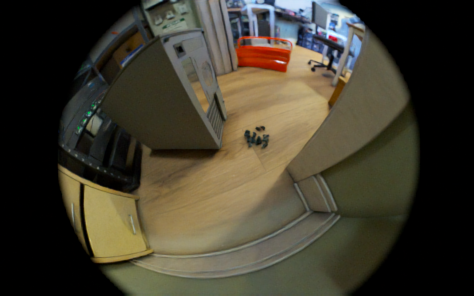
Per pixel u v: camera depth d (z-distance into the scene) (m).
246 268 0.134
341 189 0.138
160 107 0.195
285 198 0.311
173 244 0.262
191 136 0.323
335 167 0.148
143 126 0.261
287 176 0.342
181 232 0.288
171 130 0.291
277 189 0.329
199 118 0.242
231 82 0.657
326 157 0.152
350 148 0.093
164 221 0.308
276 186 0.334
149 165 0.437
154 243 0.254
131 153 0.511
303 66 0.791
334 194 0.161
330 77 0.687
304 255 0.108
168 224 0.303
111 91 0.093
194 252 0.249
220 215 0.313
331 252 0.069
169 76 0.126
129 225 0.205
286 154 0.378
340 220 0.129
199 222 0.306
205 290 0.068
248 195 0.333
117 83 0.086
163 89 0.150
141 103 0.169
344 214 0.127
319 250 0.095
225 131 0.457
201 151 0.428
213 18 0.258
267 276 0.093
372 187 0.061
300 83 0.595
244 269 0.132
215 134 0.352
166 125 0.265
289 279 0.064
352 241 0.052
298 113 0.460
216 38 0.431
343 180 0.130
